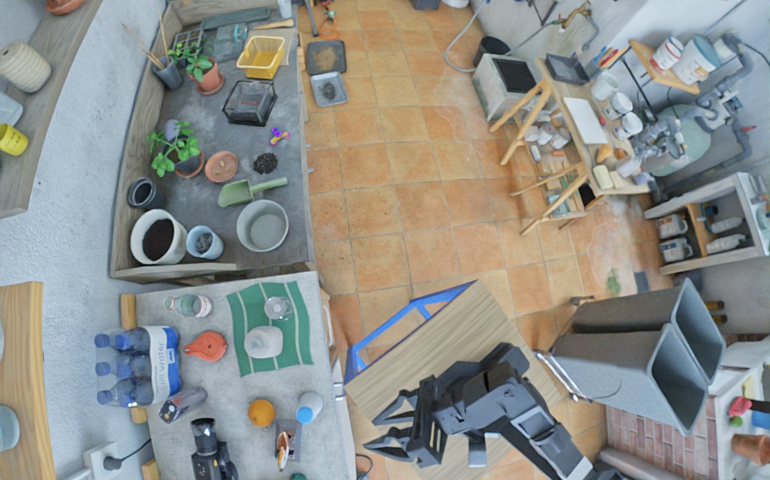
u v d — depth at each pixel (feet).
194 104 2.922
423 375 2.351
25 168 0.935
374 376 2.313
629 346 3.305
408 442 0.986
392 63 6.789
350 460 3.311
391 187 5.972
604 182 3.571
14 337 0.798
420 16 7.417
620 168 3.670
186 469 1.988
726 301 5.128
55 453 1.149
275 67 3.111
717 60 2.972
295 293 2.450
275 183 2.703
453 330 2.458
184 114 2.881
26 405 0.745
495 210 6.110
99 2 1.275
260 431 2.165
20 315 0.823
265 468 2.090
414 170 6.114
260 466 2.089
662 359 3.289
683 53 3.273
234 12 3.250
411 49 6.990
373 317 5.376
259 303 2.403
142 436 2.026
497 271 5.812
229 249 2.609
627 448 4.580
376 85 6.559
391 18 7.263
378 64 6.735
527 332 5.593
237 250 2.616
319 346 2.386
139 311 2.256
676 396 3.132
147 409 2.066
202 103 2.933
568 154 6.756
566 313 5.773
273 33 3.269
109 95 2.056
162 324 2.262
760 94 3.619
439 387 1.355
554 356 4.774
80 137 1.745
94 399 1.618
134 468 1.782
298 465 2.130
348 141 6.121
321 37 6.789
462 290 2.682
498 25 6.862
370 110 6.363
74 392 1.449
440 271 5.690
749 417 2.795
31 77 0.947
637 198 6.788
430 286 5.608
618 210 6.579
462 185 6.155
